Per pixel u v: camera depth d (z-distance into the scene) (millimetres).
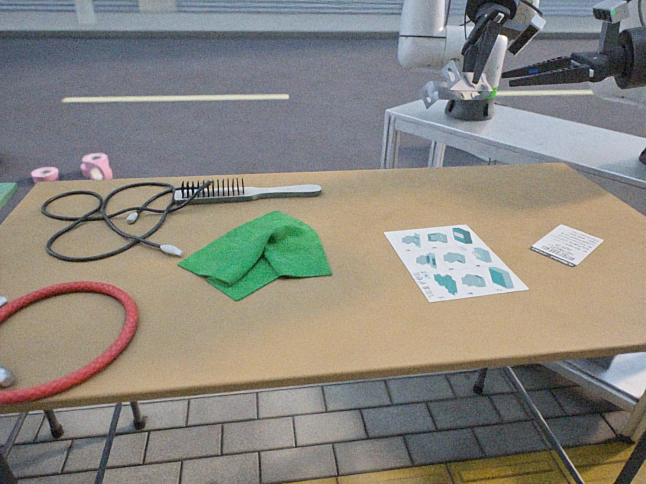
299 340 600
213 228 837
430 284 707
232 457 1267
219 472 1230
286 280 709
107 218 838
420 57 1379
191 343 591
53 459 1251
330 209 909
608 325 638
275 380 547
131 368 554
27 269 719
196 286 692
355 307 659
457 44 1347
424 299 677
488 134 1331
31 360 561
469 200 956
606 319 648
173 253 754
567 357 600
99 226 834
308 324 626
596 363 1381
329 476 1231
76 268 724
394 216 891
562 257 780
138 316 632
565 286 712
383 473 1242
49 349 577
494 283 713
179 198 908
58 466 1235
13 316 627
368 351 586
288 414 1391
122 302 644
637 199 1096
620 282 724
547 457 1292
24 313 633
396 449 1300
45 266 727
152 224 845
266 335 607
